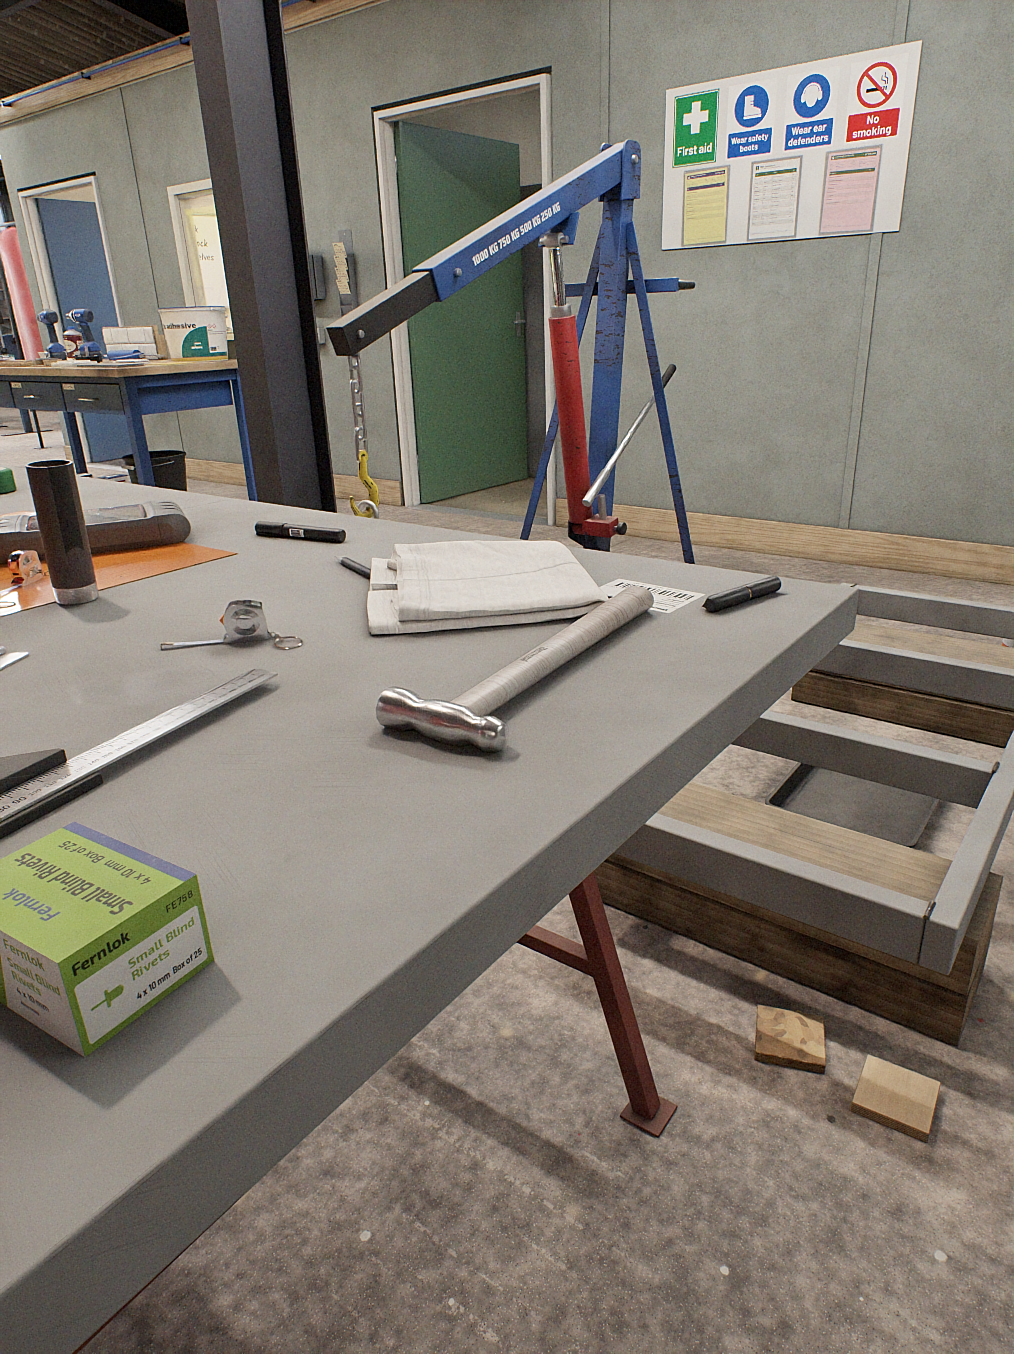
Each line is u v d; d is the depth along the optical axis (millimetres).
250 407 3060
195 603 872
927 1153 1147
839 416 3624
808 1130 1185
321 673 686
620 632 752
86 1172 285
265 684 668
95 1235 271
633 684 646
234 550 1074
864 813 1915
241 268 2860
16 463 7613
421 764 540
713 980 1456
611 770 525
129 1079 319
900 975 1323
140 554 1065
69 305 7042
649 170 3763
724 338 3804
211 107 2707
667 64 3579
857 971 1366
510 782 515
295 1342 958
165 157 5555
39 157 6356
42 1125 302
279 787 518
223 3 2648
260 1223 1086
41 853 379
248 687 638
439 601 795
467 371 5348
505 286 5450
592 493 2705
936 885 1353
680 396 4012
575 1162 1151
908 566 3637
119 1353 953
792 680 735
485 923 419
